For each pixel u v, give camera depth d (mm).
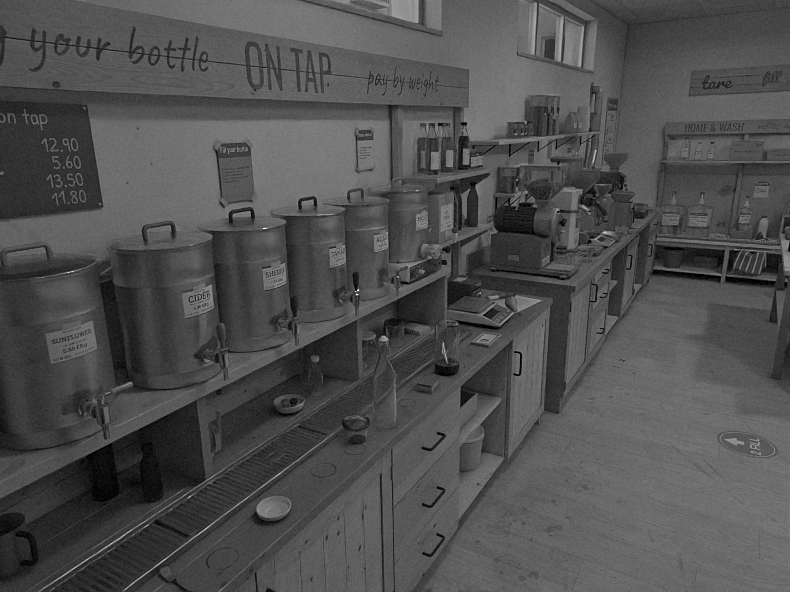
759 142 6281
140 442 1764
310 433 1902
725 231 6826
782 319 4022
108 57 1473
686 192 6927
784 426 3509
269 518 1473
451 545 2553
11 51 1290
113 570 1340
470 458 2867
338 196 2482
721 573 2394
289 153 2185
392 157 2783
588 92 5769
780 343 4064
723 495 2877
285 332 1834
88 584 1302
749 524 2676
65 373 1244
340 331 2251
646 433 3440
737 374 4215
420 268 2541
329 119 2362
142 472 1718
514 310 3065
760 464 3130
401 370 2340
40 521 1520
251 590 1382
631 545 2545
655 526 2662
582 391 3977
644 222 5484
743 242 6318
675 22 6594
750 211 6654
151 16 1559
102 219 1589
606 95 6435
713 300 5920
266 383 2213
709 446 3301
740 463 3139
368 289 2264
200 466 1638
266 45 1919
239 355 1749
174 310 1480
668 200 7045
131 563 1341
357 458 1763
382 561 1958
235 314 1736
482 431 2900
